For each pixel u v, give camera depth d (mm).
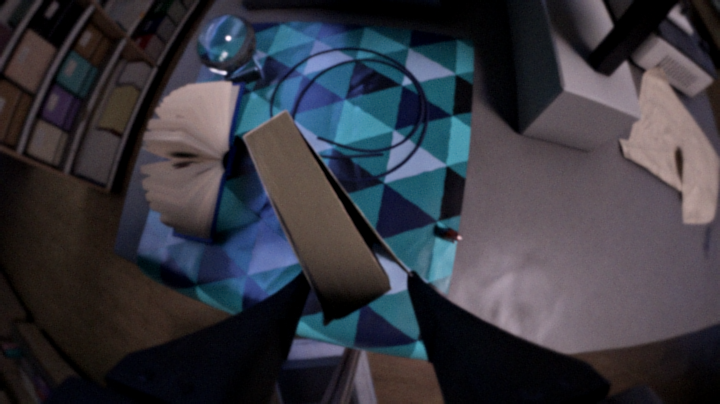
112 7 1036
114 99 1255
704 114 324
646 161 298
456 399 62
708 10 595
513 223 304
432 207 314
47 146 812
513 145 328
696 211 276
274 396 1030
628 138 321
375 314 285
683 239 271
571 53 231
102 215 1302
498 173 320
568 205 304
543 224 301
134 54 1249
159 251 312
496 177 319
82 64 915
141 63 1295
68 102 905
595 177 311
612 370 921
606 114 231
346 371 586
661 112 328
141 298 1167
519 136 331
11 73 477
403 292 292
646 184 301
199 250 313
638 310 256
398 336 276
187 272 303
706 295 234
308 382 831
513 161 323
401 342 275
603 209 299
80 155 1121
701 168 295
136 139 1414
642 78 348
